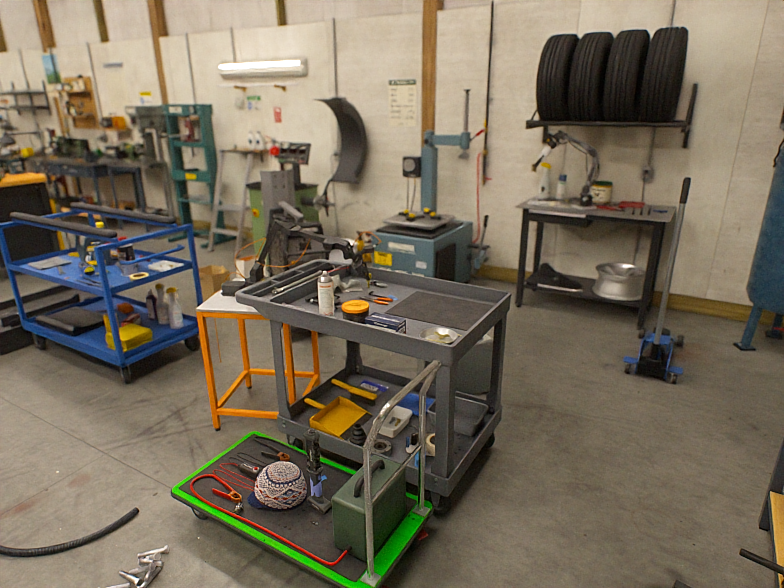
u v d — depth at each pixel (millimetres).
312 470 2014
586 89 3619
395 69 4993
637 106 3839
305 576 1982
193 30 6297
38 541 2151
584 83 3616
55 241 5595
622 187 4293
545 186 4441
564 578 1964
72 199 7727
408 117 5075
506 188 4793
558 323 4146
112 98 7260
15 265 3595
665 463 2568
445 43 4674
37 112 8312
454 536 2155
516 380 3326
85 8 7141
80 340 3470
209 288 4399
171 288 3548
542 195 4474
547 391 3200
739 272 4053
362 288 2676
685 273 4249
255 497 2090
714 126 3851
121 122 7160
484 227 4378
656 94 3425
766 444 2699
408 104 5033
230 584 1953
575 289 4288
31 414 3018
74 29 7422
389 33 4914
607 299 4074
